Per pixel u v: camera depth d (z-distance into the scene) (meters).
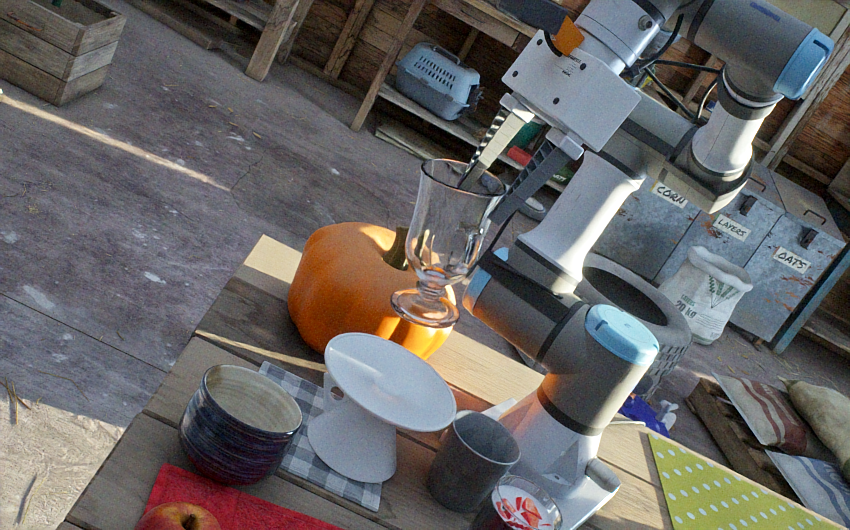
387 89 4.706
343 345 0.941
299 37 5.157
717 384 3.685
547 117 0.791
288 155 3.887
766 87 0.836
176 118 3.632
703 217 4.592
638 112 1.016
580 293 3.120
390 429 0.934
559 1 4.891
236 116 3.984
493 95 5.206
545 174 0.775
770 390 3.555
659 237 4.648
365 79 5.221
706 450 3.399
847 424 3.257
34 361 2.032
